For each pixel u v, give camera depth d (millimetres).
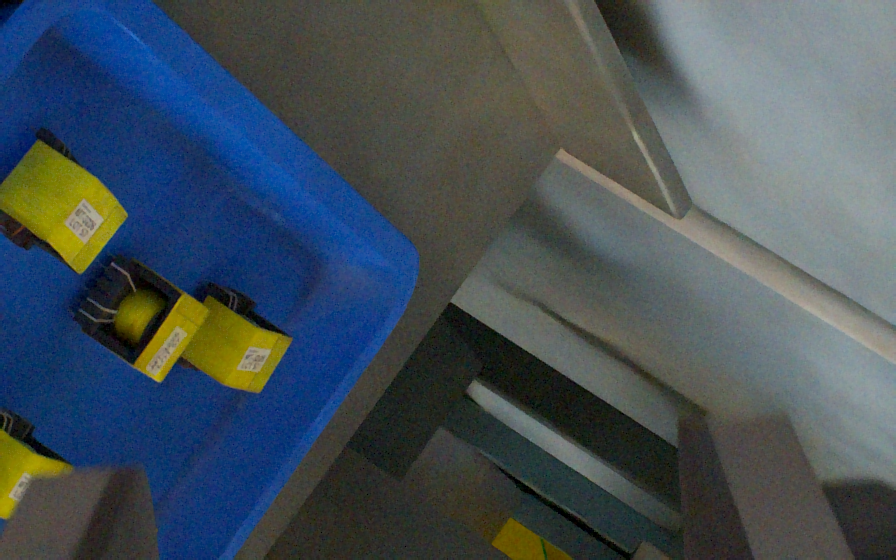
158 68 853
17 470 902
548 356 2413
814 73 1024
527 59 1116
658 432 2404
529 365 2094
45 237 833
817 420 1773
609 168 1215
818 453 1904
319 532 1528
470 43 1103
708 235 1287
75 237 846
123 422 1024
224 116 896
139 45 830
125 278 933
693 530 158
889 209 1141
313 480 1218
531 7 1026
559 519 3591
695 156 1287
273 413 1098
